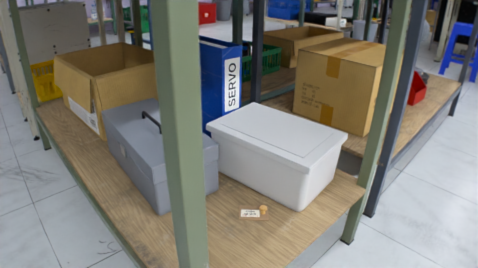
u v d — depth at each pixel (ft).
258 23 3.553
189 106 0.921
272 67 5.393
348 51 3.528
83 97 3.120
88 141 3.250
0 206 3.227
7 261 2.551
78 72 3.139
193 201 1.077
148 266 1.850
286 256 1.927
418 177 3.806
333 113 3.505
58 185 3.648
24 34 5.008
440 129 5.048
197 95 0.927
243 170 2.535
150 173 2.099
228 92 2.827
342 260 2.690
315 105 3.649
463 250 2.673
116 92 3.099
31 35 5.099
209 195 2.488
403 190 3.578
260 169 2.392
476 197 3.377
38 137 4.691
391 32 1.992
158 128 2.566
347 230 2.809
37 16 5.056
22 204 3.288
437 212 3.190
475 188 3.536
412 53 2.377
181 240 1.172
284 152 2.217
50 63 5.289
